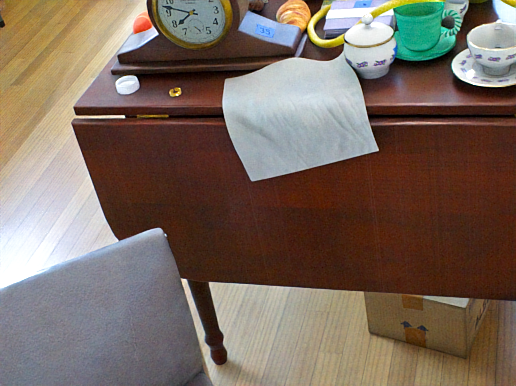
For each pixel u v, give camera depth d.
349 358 1.883
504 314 1.910
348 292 2.053
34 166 2.784
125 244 1.181
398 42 1.443
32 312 1.127
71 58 3.420
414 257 1.459
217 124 1.389
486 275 1.442
